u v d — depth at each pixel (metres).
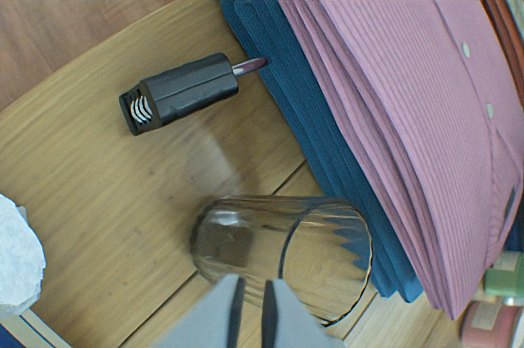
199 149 0.251
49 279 0.189
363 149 0.240
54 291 0.190
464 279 0.259
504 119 0.320
